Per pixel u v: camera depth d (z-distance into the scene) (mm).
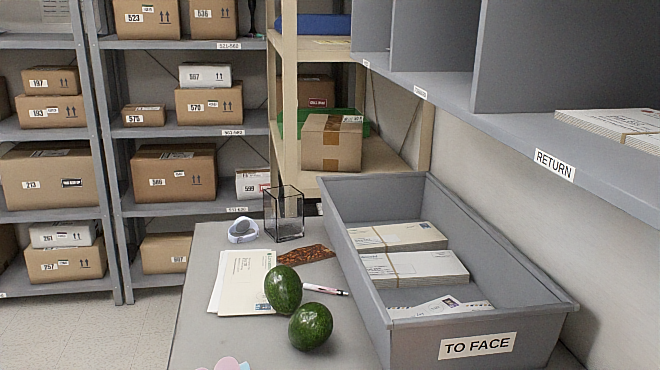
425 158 1453
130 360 2123
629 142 401
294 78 1310
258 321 907
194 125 2325
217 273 1060
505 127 452
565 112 481
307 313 794
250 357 816
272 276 910
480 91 495
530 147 403
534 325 759
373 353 831
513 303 898
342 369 794
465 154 1231
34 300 2520
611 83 516
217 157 2778
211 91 2281
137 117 2264
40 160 2260
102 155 2255
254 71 2650
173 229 2881
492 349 764
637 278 699
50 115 2209
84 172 2319
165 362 2115
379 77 1975
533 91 505
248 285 1006
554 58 496
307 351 820
